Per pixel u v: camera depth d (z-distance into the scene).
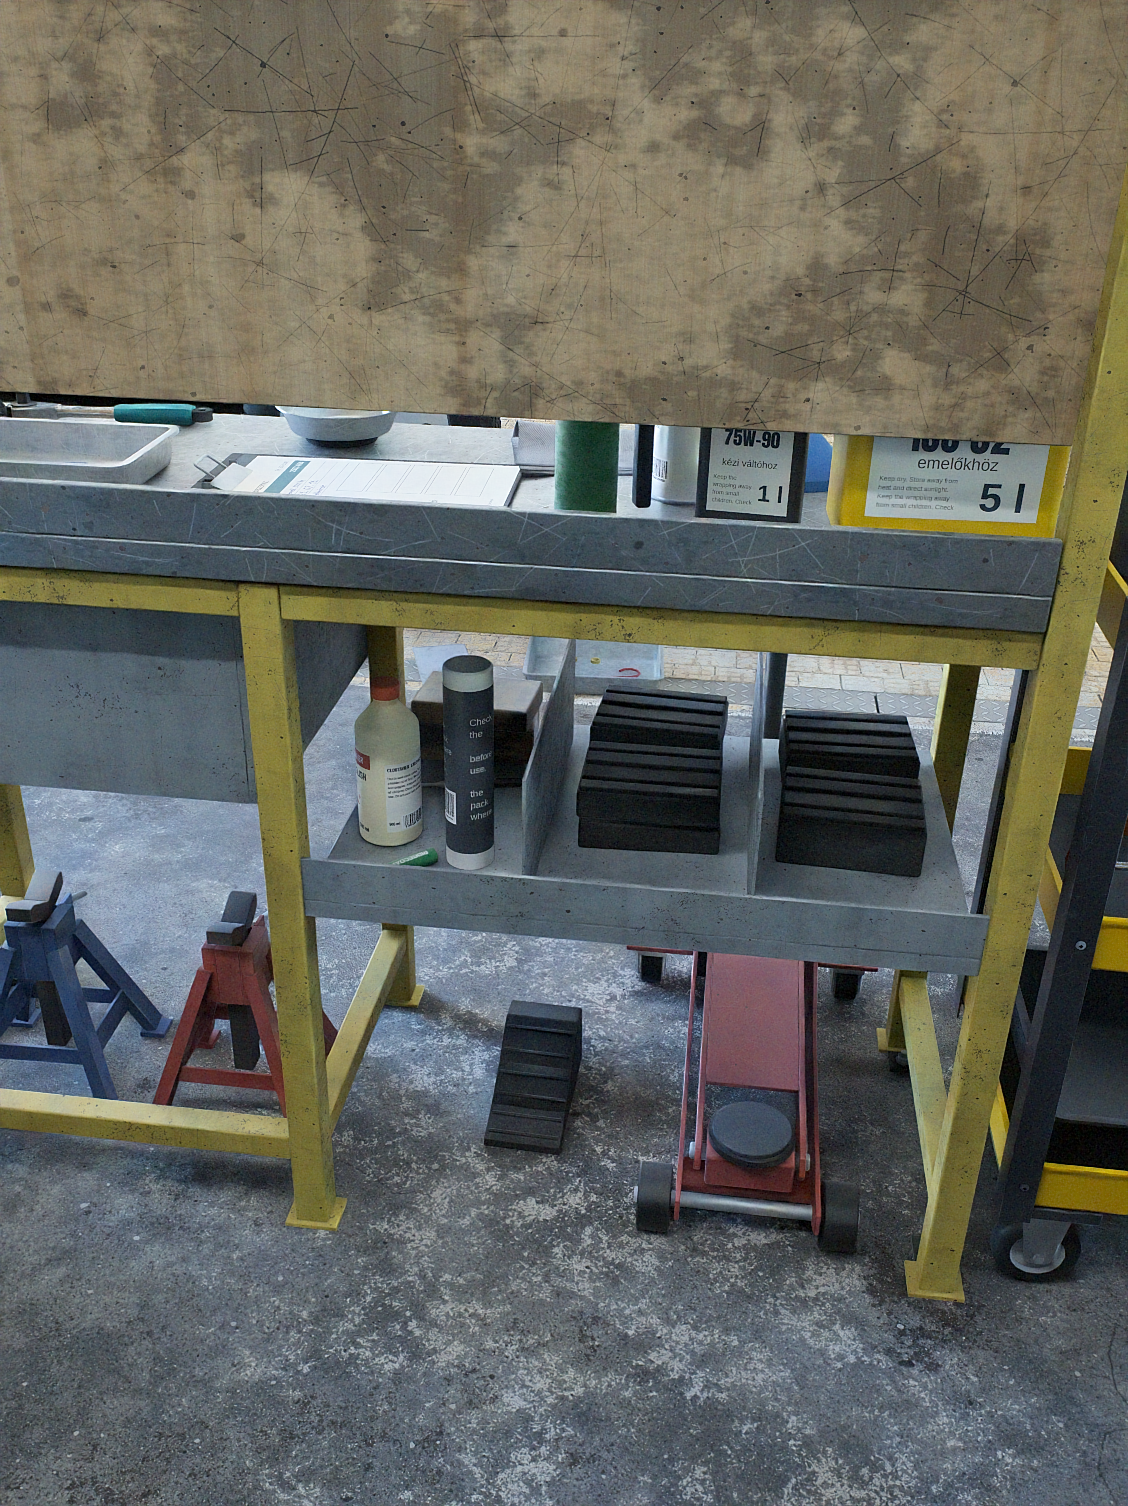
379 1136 1.800
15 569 1.313
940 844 1.578
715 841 1.535
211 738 1.414
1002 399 1.165
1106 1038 1.771
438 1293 1.574
